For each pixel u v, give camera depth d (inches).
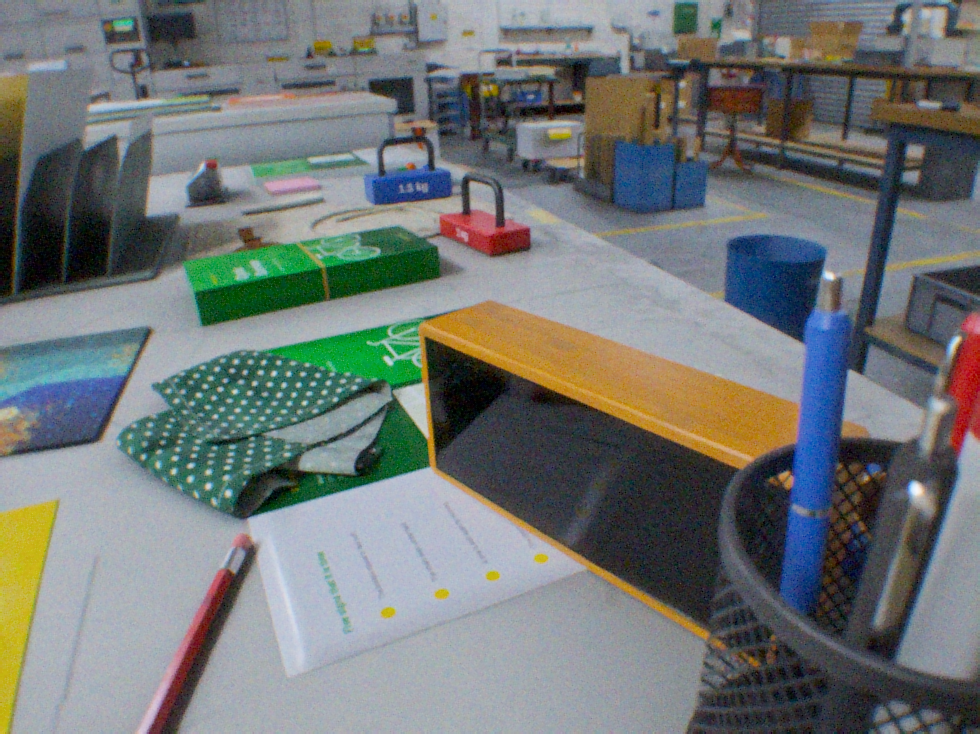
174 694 8.42
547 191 195.18
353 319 20.88
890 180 69.81
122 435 13.81
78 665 9.05
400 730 8.17
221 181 39.72
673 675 8.77
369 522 11.91
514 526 11.70
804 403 6.15
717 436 8.10
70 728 8.11
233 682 8.84
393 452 13.96
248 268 22.23
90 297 24.05
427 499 12.48
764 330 19.09
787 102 210.98
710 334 18.94
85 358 18.60
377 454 13.75
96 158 27.36
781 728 5.10
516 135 271.89
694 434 8.20
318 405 15.40
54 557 11.16
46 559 11.11
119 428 15.20
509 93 409.77
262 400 15.78
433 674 8.94
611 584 10.36
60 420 15.33
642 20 417.96
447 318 11.81
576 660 9.07
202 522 12.02
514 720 8.26
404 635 9.56
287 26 353.22
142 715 8.33
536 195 190.47
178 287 24.58
